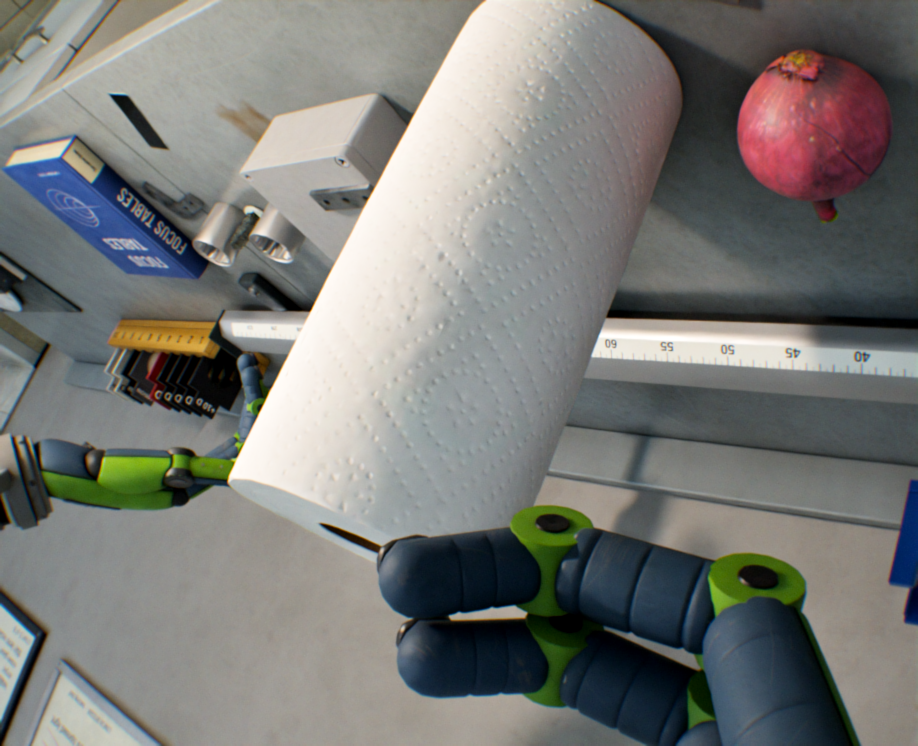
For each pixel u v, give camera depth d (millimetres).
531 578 136
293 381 329
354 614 1030
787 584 122
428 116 378
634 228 390
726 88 407
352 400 310
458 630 137
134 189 824
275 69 544
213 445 1412
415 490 299
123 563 1392
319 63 521
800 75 328
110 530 1473
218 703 1082
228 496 1311
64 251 1127
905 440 665
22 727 1329
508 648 136
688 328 607
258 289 911
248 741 1015
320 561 1115
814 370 541
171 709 1129
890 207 430
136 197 826
